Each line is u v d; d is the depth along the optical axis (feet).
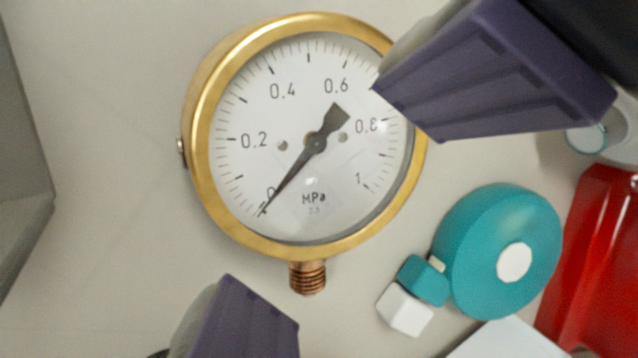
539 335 0.536
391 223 0.520
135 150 0.400
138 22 0.371
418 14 0.456
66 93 0.368
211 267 0.458
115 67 0.375
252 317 0.203
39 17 0.347
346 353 0.553
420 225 0.535
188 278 0.453
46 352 0.425
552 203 0.603
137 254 0.428
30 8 0.343
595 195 0.582
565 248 0.619
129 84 0.383
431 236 0.546
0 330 0.405
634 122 0.478
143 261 0.432
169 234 0.433
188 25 0.385
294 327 0.228
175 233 0.435
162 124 0.401
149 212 0.420
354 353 0.558
